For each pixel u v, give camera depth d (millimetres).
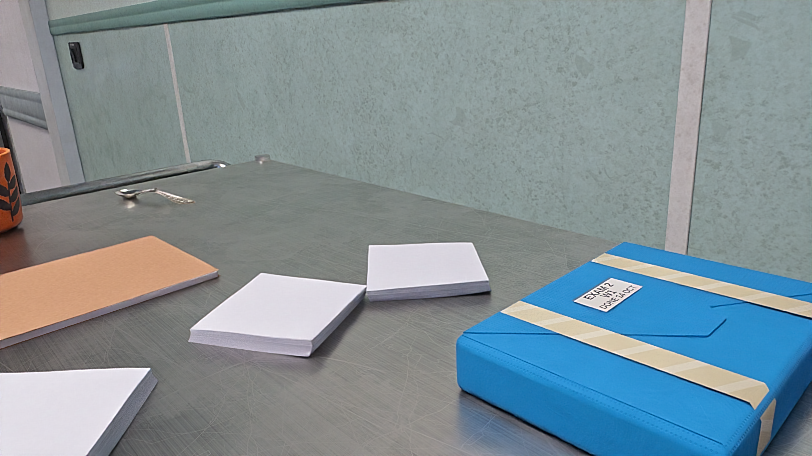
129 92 1700
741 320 321
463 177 800
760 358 285
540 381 284
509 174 740
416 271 468
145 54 1539
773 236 533
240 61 1176
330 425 308
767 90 508
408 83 835
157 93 1543
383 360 366
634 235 634
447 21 754
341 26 915
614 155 628
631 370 280
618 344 300
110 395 325
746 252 553
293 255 548
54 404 319
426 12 777
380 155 921
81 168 2307
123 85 1724
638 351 293
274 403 329
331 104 984
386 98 878
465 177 798
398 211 662
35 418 308
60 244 613
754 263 550
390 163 908
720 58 529
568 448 282
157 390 347
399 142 880
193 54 1327
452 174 814
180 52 1376
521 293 446
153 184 849
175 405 332
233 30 1167
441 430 300
